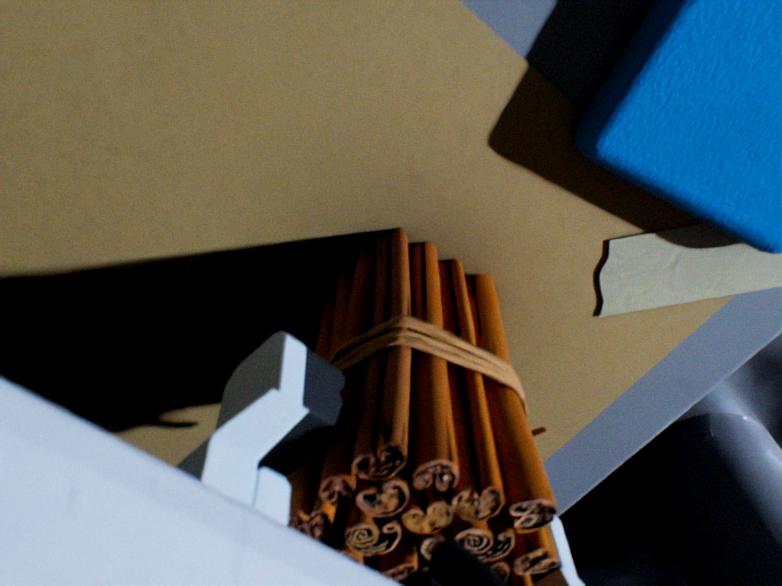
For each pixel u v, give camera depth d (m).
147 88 0.183
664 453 0.459
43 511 0.060
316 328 0.216
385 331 0.150
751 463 0.418
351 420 0.130
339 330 0.177
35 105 0.185
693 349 0.222
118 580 0.061
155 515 0.068
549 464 0.242
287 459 0.121
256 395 0.116
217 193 0.196
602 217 0.200
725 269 0.207
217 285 0.209
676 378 0.227
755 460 0.420
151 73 0.181
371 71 0.182
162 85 0.183
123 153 0.191
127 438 0.234
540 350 0.220
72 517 0.062
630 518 0.504
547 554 0.122
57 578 0.057
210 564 0.069
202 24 0.176
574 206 0.199
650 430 0.236
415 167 0.193
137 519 0.066
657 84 0.169
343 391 0.139
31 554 0.057
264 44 0.178
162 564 0.065
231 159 0.192
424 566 0.123
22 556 0.056
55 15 0.175
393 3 0.174
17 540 0.057
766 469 0.413
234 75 0.182
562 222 0.201
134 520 0.066
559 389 0.227
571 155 0.192
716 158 0.178
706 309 0.214
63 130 0.188
